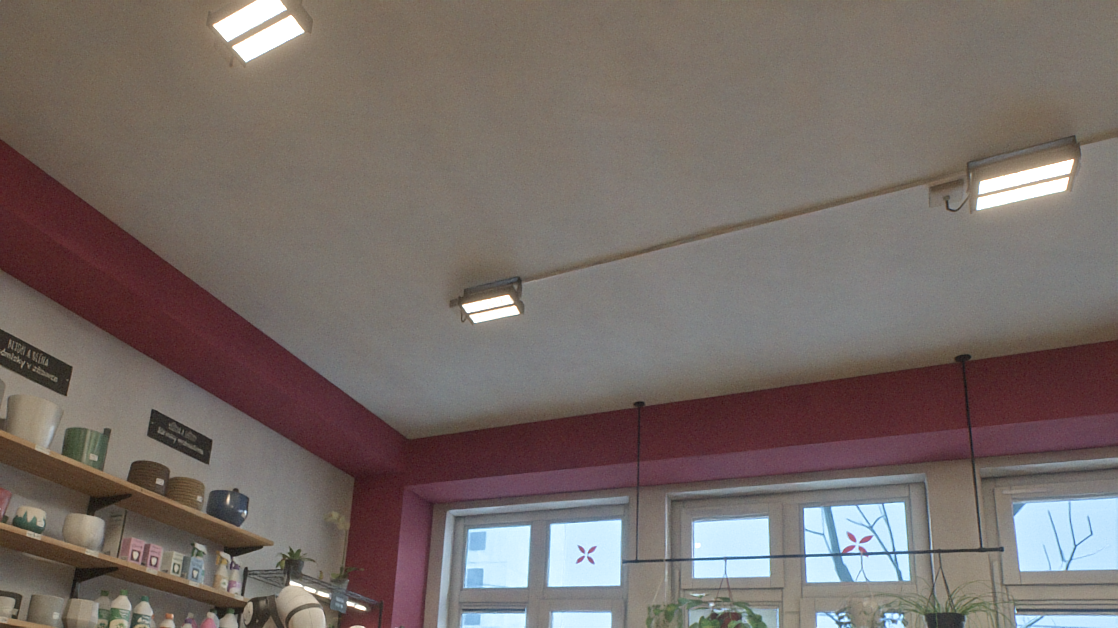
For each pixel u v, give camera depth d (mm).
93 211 3040
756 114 2294
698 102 2274
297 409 4179
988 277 2895
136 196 2953
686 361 3713
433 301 3440
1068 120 2205
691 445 4018
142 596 3342
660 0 1985
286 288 3462
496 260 3105
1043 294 2957
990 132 2271
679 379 3891
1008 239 2691
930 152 2364
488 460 4661
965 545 3603
